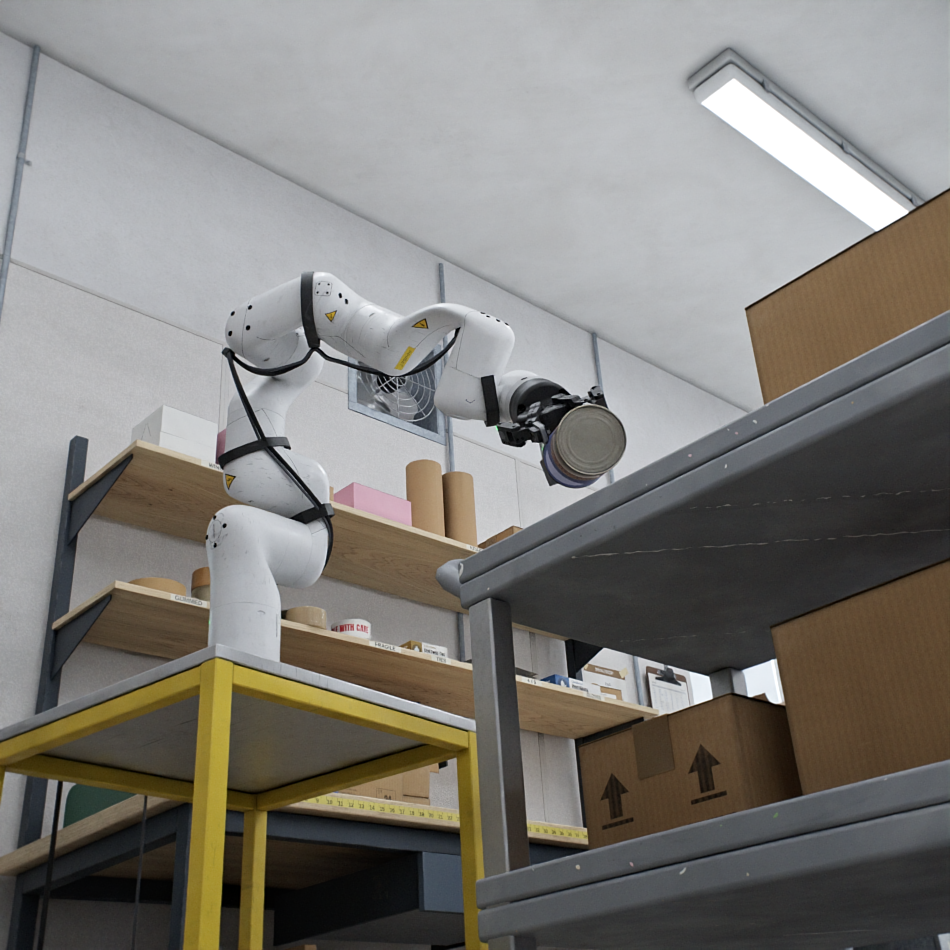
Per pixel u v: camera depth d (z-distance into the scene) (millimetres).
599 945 1239
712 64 3801
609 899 1067
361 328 1688
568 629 1413
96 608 2725
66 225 3441
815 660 1099
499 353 1571
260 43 3647
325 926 2626
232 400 1773
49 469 3092
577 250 4596
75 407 3218
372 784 2604
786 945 1324
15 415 3089
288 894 2759
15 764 1524
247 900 1742
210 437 3026
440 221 4400
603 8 3610
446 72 3786
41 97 3570
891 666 1040
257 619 1602
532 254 4600
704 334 5150
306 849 2601
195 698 1408
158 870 2683
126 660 3024
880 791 907
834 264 1209
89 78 3729
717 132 4093
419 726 1520
